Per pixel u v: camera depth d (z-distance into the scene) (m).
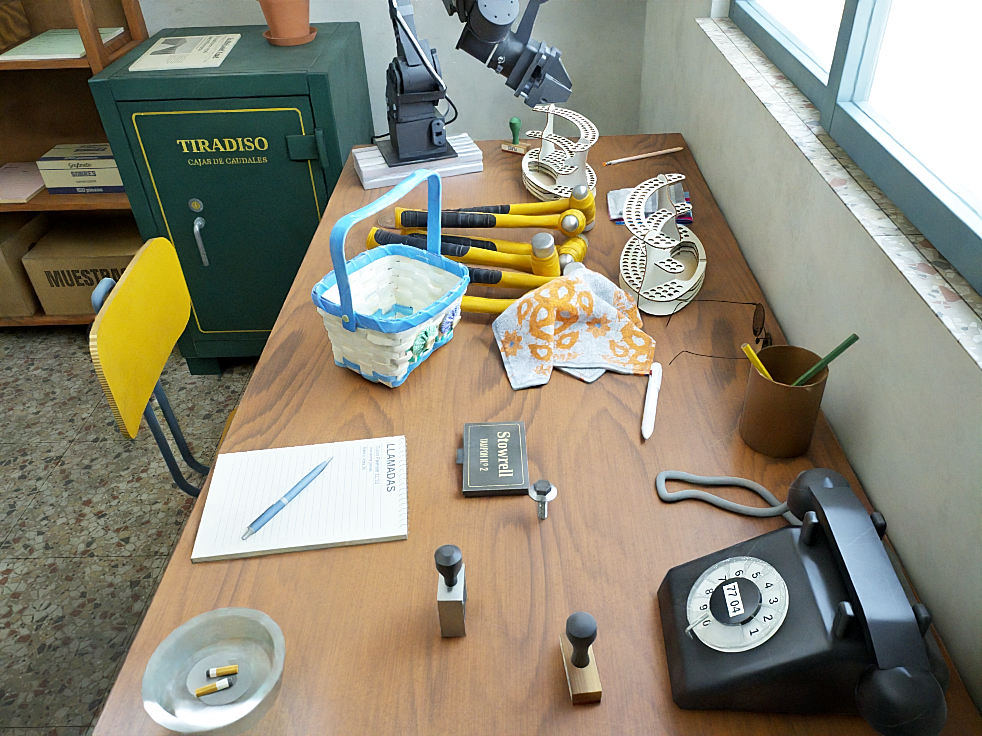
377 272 1.086
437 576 0.766
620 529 0.804
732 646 0.629
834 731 0.626
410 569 0.774
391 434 0.940
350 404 0.991
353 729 0.644
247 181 1.978
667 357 1.042
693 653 0.645
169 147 1.931
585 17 2.217
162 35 2.171
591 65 2.292
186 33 2.180
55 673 1.559
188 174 1.971
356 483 0.864
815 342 0.991
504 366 1.042
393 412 0.974
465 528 0.814
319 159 1.920
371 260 1.067
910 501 0.760
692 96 1.649
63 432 2.164
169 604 0.754
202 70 1.870
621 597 0.736
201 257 2.057
